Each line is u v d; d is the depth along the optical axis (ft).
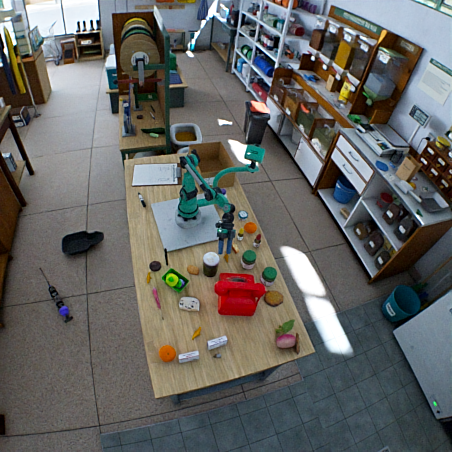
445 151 6.511
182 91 12.697
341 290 8.004
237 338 3.959
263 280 4.467
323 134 9.319
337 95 10.262
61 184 9.098
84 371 5.636
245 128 12.268
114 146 10.763
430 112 6.997
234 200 5.692
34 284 6.697
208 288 4.404
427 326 5.960
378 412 5.848
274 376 6.249
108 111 12.452
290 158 11.748
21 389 5.036
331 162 9.202
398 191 6.575
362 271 8.542
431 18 5.976
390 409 5.904
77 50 15.947
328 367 6.504
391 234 7.355
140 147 6.528
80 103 12.752
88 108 12.490
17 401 4.849
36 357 5.571
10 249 6.884
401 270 8.472
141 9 16.150
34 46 10.278
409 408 5.931
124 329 6.443
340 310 7.583
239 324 4.099
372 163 7.201
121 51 5.222
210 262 4.248
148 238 4.830
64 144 10.518
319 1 10.133
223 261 4.757
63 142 10.596
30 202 8.400
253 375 5.658
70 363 5.677
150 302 4.110
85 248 7.664
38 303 6.402
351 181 8.253
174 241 4.819
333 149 8.780
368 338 7.109
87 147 10.543
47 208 8.354
